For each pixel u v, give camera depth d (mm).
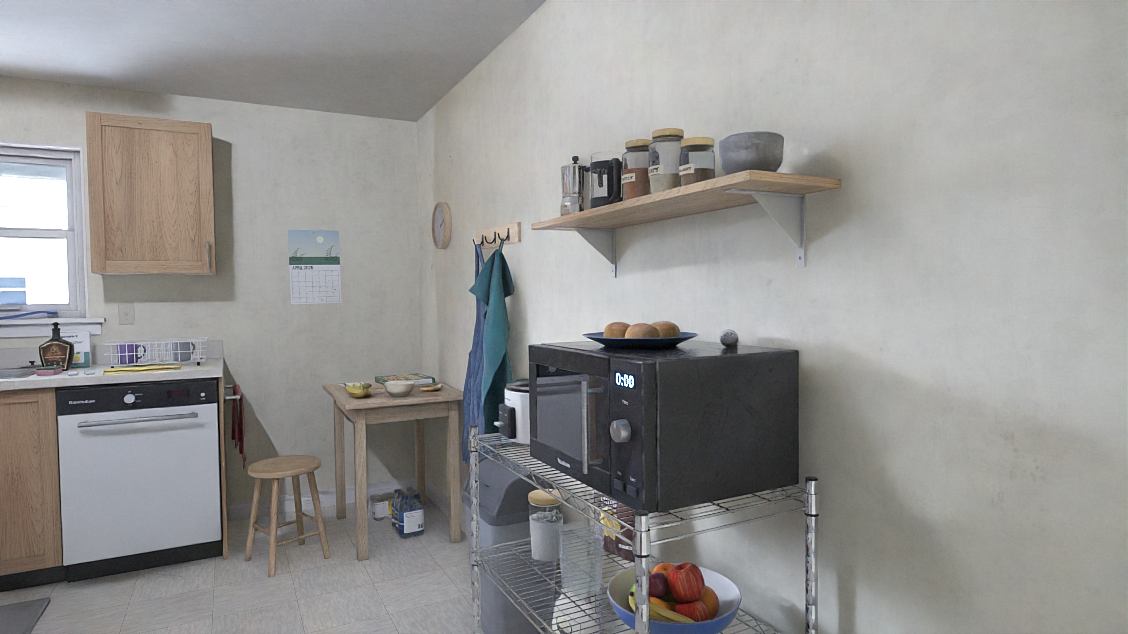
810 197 1347
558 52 2333
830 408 1316
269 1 2386
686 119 1700
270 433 3714
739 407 1247
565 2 2276
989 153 1030
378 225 3968
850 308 1267
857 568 1269
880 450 1217
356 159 3900
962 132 1067
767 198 1320
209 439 3011
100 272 3075
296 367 3770
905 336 1166
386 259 3995
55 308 3313
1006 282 1012
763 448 1278
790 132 1390
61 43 2750
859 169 1241
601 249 2010
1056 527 960
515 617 2256
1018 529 1006
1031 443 987
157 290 3443
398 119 3997
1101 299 903
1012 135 999
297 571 2934
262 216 3669
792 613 1420
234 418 3384
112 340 3235
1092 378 915
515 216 2718
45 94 3207
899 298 1174
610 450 1249
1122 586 890
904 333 1168
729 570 1598
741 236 1530
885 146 1191
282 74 3166
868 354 1234
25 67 3026
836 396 1302
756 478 1272
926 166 1123
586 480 1331
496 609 2246
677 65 1727
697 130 1662
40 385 2710
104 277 3335
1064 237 941
